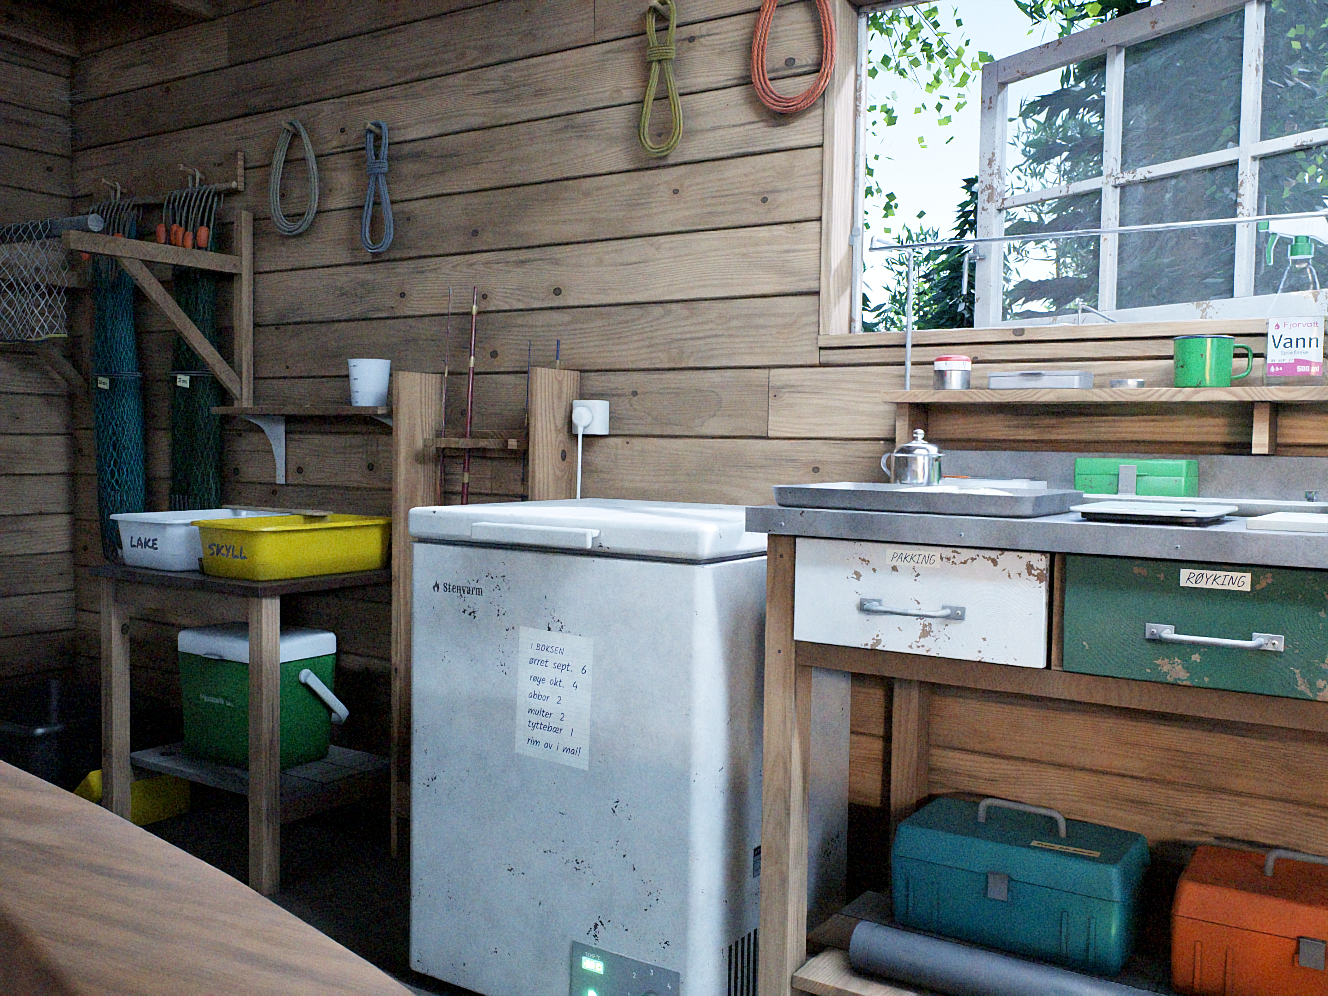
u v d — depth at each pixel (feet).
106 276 11.308
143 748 10.552
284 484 10.539
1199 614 4.658
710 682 5.920
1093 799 6.805
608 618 6.162
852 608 5.458
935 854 6.266
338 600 10.159
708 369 8.135
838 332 7.677
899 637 5.339
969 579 5.155
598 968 6.255
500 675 6.575
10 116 11.578
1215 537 4.581
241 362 10.544
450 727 6.793
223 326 10.878
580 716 6.280
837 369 7.579
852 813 7.626
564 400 8.522
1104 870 5.814
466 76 9.187
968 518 5.108
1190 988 5.608
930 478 6.432
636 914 6.128
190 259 10.065
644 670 6.050
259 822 8.352
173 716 11.472
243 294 10.514
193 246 10.584
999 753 7.091
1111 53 7.865
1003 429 7.015
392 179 9.648
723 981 6.150
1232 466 6.299
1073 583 4.916
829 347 7.625
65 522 12.205
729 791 6.121
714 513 6.795
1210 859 5.921
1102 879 5.814
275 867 8.441
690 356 8.167
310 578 8.684
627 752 6.125
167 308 9.932
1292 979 5.380
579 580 6.256
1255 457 6.238
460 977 6.815
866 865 7.585
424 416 9.216
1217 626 4.624
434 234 9.420
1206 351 6.070
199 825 9.881
